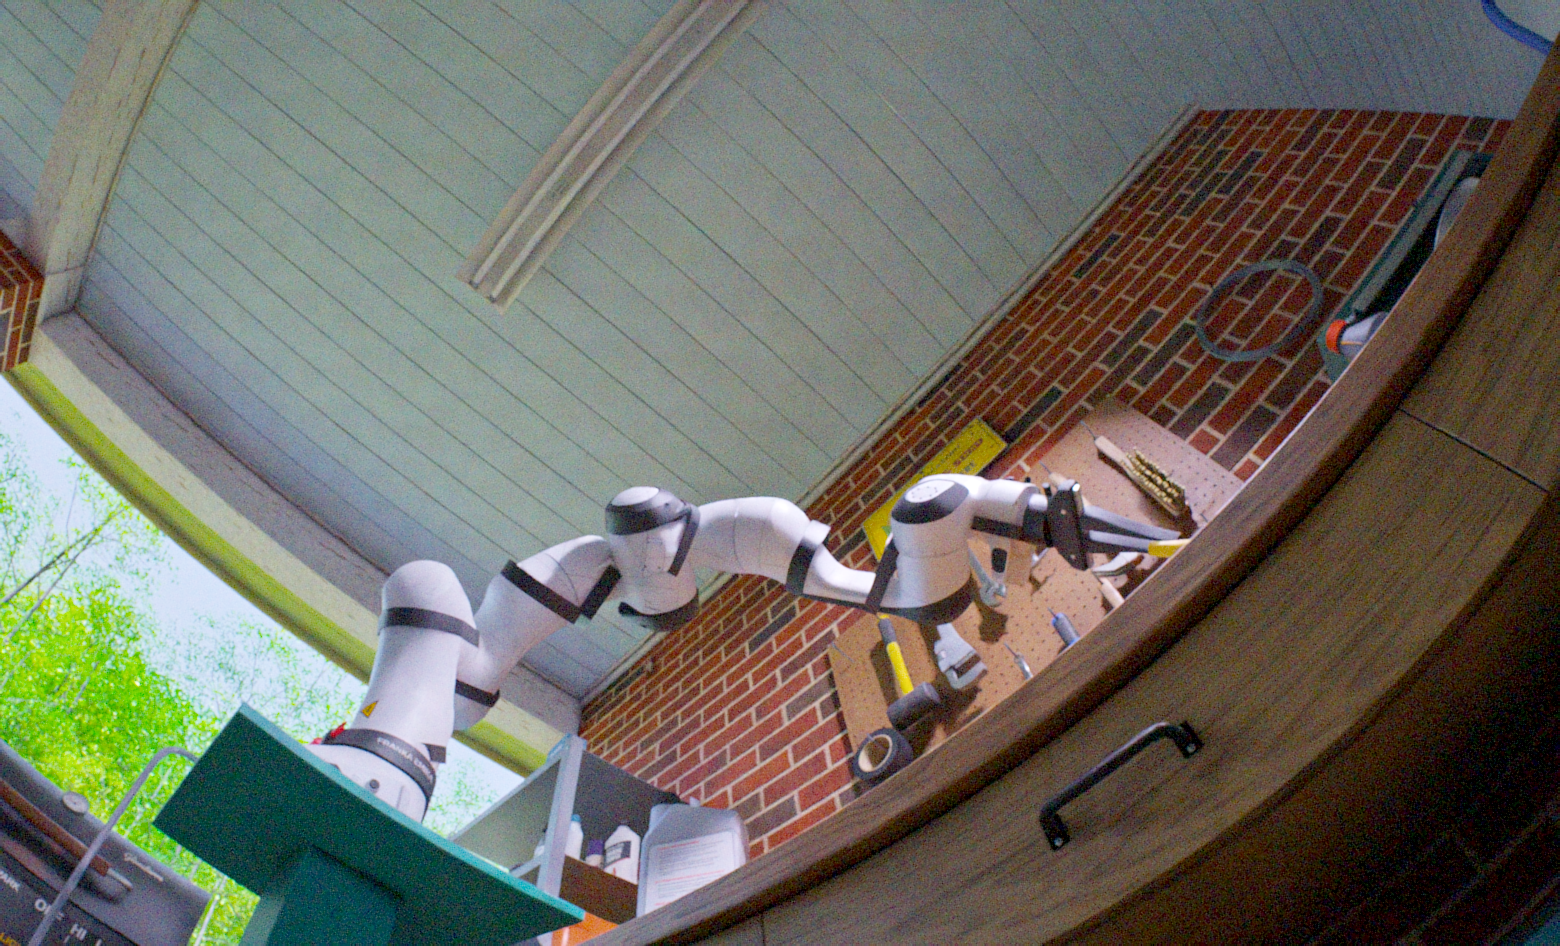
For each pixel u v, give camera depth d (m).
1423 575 0.212
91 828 0.682
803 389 2.060
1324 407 0.304
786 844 0.470
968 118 1.681
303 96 1.593
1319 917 0.374
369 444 2.119
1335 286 0.876
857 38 1.587
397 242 1.821
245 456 2.130
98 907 0.583
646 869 0.714
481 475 2.179
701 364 2.020
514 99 1.651
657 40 1.543
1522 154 0.195
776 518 0.856
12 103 1.416
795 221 1.828
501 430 2.110
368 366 1.995
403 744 0.566
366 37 1.532
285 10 1.461
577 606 0.852
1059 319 1.651
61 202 1.433
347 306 1.902
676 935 0.488
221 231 1.759
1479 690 0.219
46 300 1.596
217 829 0.431
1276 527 0.308
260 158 1.666
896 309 1.946
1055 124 1.675
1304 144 1.096
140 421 1.825
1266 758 0.244
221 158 1.651
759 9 1.498
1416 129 0.779
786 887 0.447
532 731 2.414
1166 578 0.352
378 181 1.733
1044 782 0.354
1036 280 1.846
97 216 1.650
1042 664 1.024
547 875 1.097
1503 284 0.212
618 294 1.919
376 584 2.265
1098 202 1.757
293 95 1.588
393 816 0.401
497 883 0.434
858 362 2.022
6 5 1.224
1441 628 0.190
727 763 1.604
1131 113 1.640
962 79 1.630
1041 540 0.702
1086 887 0.283
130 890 0.644
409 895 0.454
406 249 1.832
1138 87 1.599
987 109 1.666
